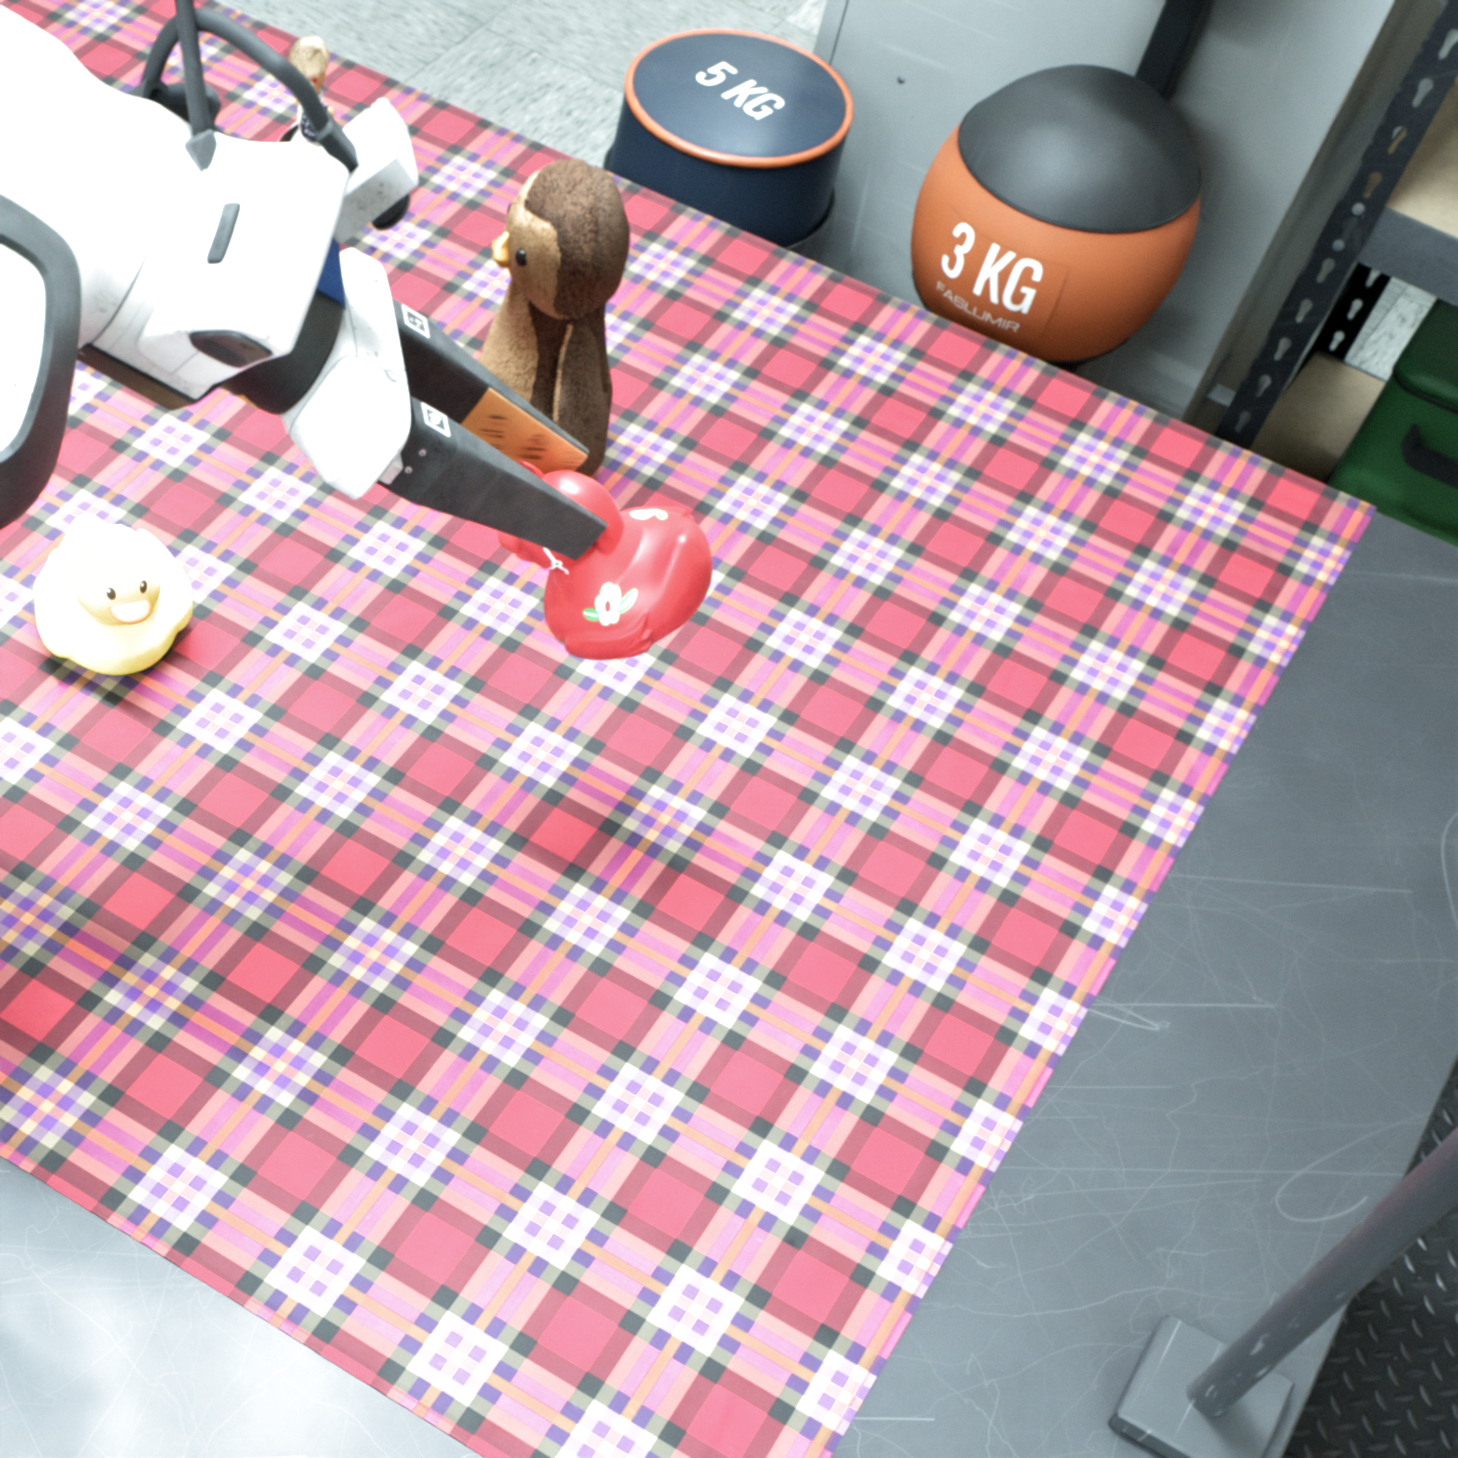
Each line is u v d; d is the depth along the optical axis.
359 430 0.727
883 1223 0.858
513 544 0.852
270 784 0.964
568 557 0.823
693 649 1.028
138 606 0.944
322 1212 0.844
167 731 0.977
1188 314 1.699
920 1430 0.810
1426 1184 0.654
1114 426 1.140
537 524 0.802
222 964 0.907
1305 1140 0.895
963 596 1.060
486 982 0.911
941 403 1.141
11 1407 0.791
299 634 1.016
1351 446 1.893
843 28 1.709
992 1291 0.845
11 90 0.632
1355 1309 1.685
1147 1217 0.869
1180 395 1.753
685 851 0.958
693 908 0.940
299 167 0.645
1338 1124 0.900
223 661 1.003
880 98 1.732
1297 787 1.005
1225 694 1.035
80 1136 0.856
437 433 0.747
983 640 1.044
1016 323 1.510
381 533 1.058
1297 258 1.807
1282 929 0.957
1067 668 1.037
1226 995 0.934
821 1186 0.866
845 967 0.928
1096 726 1.017
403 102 1.260
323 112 0.665
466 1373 0.809
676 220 1.214
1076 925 0.949
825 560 1.068
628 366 1.141
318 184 0.646
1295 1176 0.884
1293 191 1.581
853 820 0.975
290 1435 0.792
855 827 0.972
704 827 0.967
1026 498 1.103
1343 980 0.943
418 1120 0.870
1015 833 0.977
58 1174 0.845
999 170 1.461
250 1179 0.850
